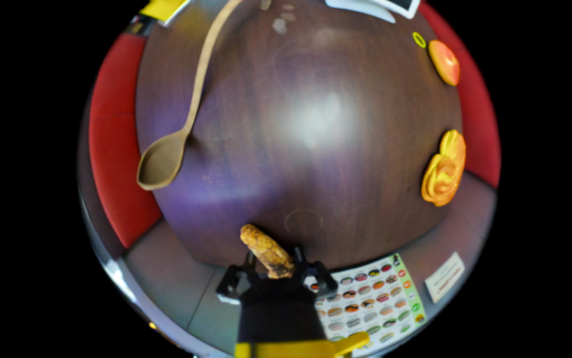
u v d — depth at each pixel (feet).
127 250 0.606
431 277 0.237
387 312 0.234
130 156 1.146
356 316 0.313
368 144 0.483
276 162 0.535
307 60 0.411
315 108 0.465
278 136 0.506
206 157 0.555
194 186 0.610
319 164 0.524
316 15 0.327
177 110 0.498
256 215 0.619
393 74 0.378
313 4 0.298
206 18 0.323
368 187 0.535
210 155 0.550
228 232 0.681
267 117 0.488
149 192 1.529
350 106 0.449
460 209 0.482
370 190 0.538
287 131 0.498
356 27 0.325
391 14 0.220
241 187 0.581
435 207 0.539
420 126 0.425
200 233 0.726
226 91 0.466
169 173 0.437
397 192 0.530
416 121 0.422
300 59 0.412
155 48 0.349
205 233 0.717
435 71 0.292
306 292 0.315
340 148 0.499
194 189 0.616
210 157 0.553
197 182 0.600
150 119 0.520
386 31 0.295
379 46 0.342
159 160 0.436
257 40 0.391
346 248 0.653
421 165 0.477
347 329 0.242
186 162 0.574
